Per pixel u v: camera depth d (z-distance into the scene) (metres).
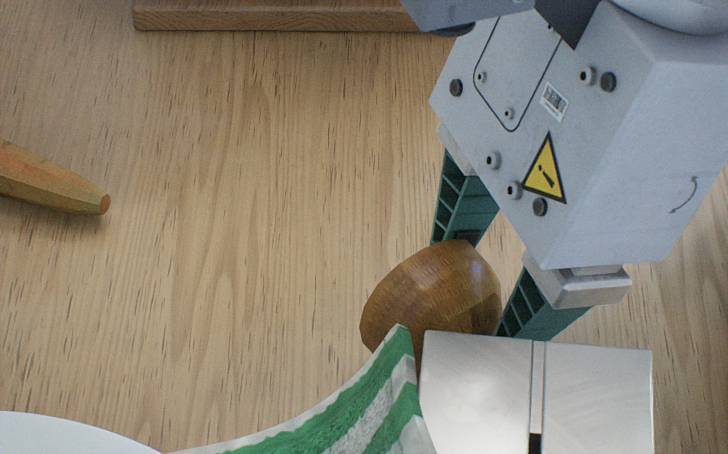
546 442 0.401
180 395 0.519
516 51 0.439
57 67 0.645
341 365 0.530
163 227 0.577
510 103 0.443
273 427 0.469
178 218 0.581
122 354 0.531
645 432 0.404
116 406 0.515
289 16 0.656
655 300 0.555
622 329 0.544
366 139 0.615
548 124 0.426
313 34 0.664
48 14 0.673
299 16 0.656
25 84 0.637
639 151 0.409
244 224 0.579
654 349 0.538
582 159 0.413
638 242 0.445
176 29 0.662
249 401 0.518
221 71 0.644
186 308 0.548
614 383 0.416
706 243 0.576
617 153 0.405
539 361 0.421
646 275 0.564
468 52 0.462
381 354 0.453
